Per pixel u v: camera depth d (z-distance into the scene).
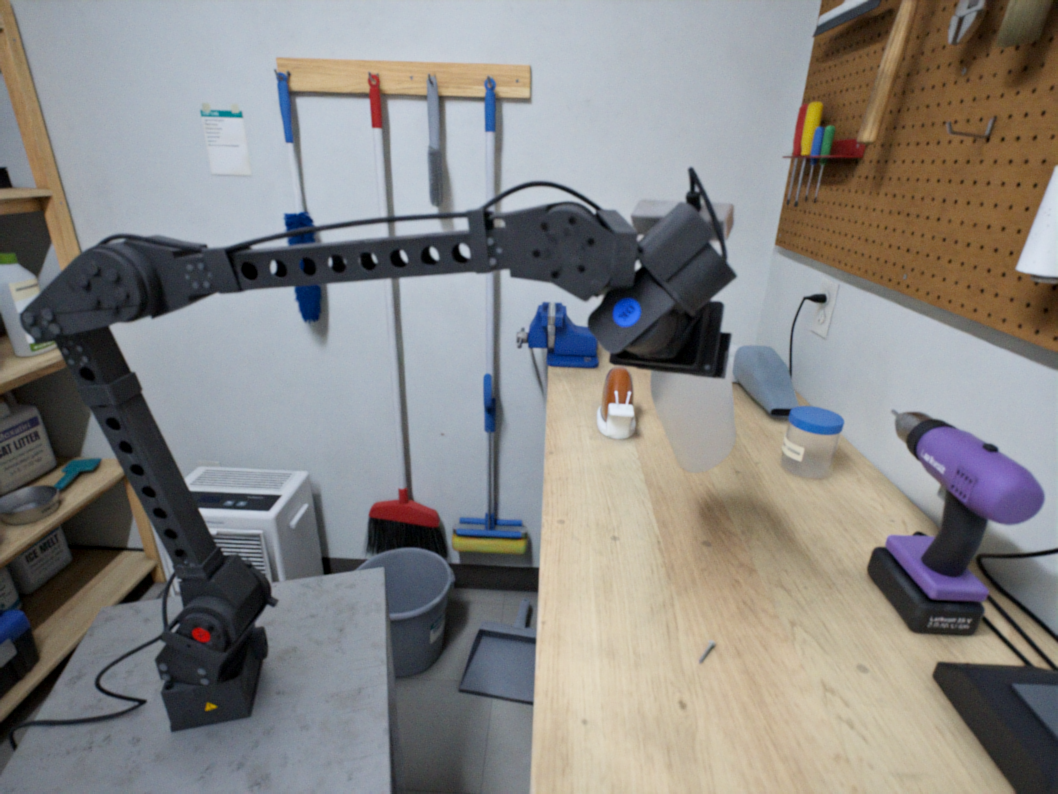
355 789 0.630
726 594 0.662
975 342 0.756
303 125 1.390
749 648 0.589
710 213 0.475
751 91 1.327
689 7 1.267
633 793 0.450
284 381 1.661
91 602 1.689
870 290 1.010
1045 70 0.638
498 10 1.282
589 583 0.673
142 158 1.433
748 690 0.542
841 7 1.022
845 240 1.060
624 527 0.778
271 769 0.648
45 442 1.659
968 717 0.509
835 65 1.129
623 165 1.399
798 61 1.300
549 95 1.345
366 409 1.688
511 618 1.815
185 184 1.454
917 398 0.870
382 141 1.347
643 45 1.298
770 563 0.717
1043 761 0.438
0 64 1.313
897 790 0.458
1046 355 0.648
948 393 0.803
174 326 1.606
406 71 1.319
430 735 1.439
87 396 0.553
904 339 0.908
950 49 0.796
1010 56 0.689
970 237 0.743
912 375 0.884
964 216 0.755
